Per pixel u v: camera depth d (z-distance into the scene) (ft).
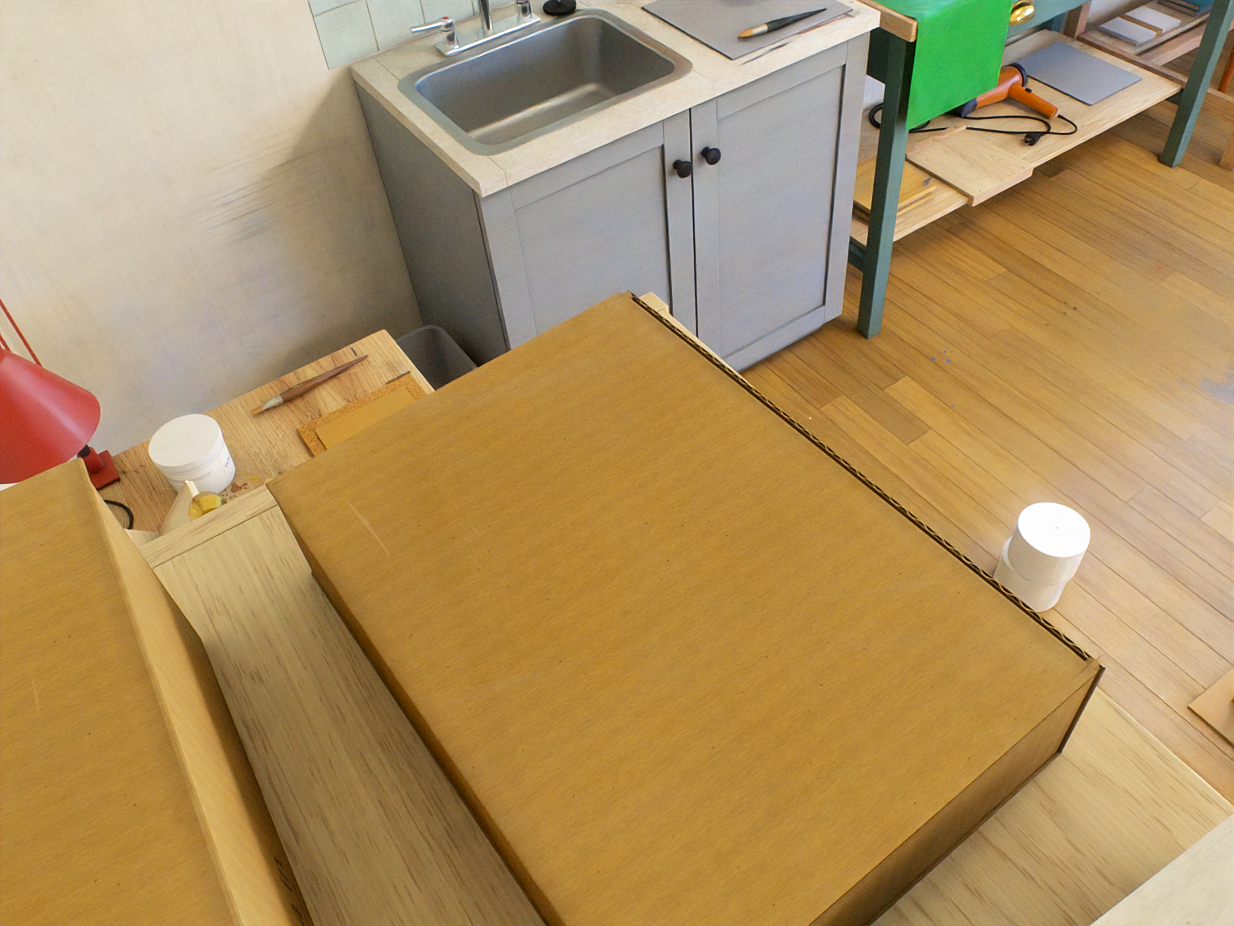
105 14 5.762
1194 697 6.310
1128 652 6.556
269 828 1.071
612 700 0.987
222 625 1.314
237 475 4.848
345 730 1.199
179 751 0.817
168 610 1.144
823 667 0.991
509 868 1.070
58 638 0.898
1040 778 1.088
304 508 1.188
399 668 1.033
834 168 7.379
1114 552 7.073
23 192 6.081
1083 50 10.101
